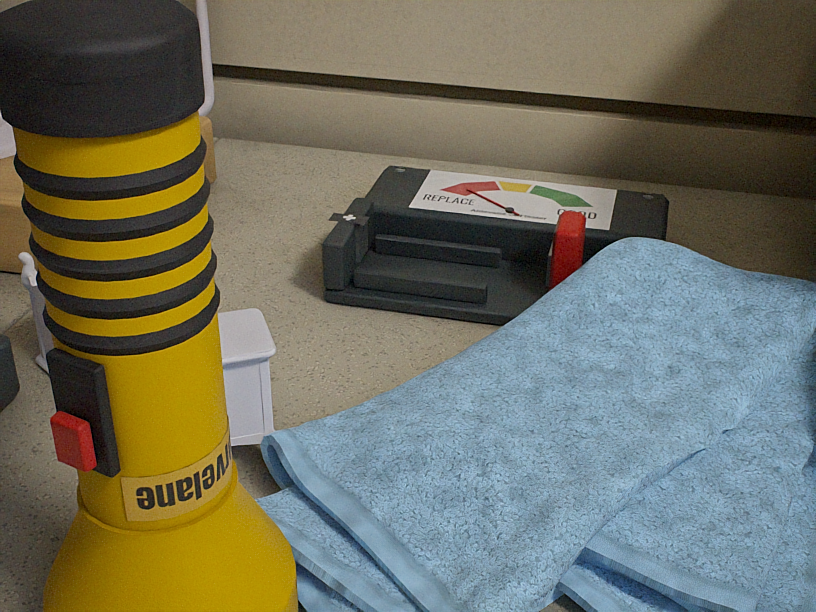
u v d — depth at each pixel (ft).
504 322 1.754
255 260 1.959
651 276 1.610
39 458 1.451
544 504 1.214
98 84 0.772
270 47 2.430
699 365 1.469
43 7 0.836
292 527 1.254
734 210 2.170
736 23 2.156
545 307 1.589
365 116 2.457
